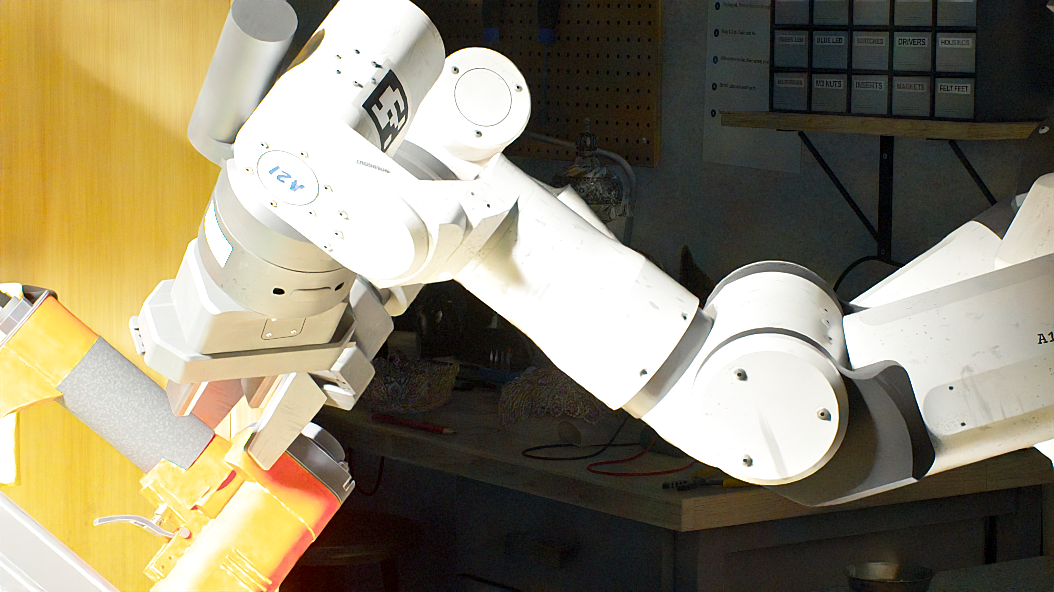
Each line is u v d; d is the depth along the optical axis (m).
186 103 1.771
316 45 1.347
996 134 3.240
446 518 4.567
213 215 1.402
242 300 1.412
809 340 1.318
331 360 1.501
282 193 1.326
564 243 1.343
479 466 3.317
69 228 1.730
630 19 4.049
